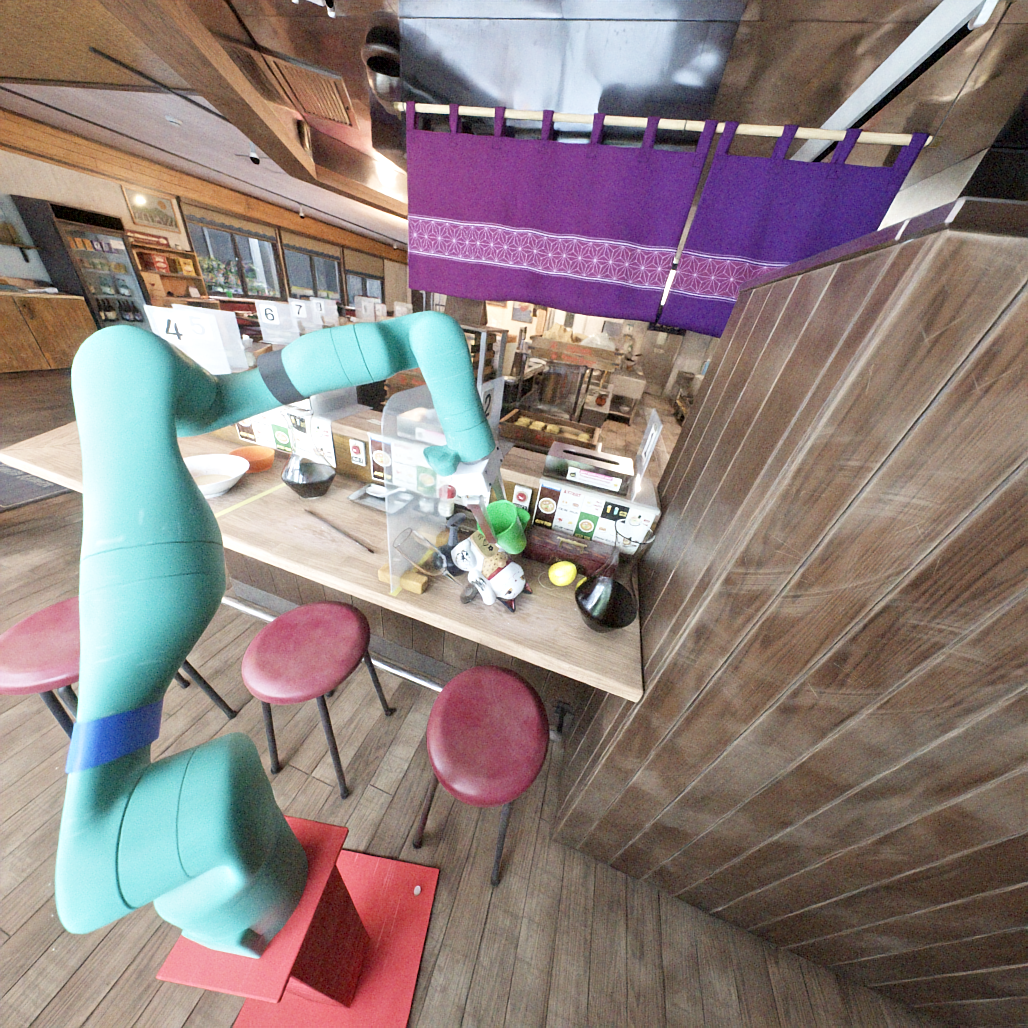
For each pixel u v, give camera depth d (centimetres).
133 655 26.1
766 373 51.6
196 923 28.5
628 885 101.5
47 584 157.5
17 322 343.1
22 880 85.7
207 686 111.3
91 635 25.6
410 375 204.4
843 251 39.8
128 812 23.6
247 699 128.9
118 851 22.5
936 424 33.0
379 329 39.3
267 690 79.9
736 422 57.5
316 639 92.1
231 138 305.2
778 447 42.7
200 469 99.1
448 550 82.3
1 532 179.4
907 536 38.3
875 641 45.1
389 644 146.5
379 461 107.5
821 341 39.7
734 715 59.1
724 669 55.0
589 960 88.5
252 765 28.7
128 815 23.5
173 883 23.8
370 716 130.4
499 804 69.8
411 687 142.3
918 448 34.3
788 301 51.2
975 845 56.5
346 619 98.7
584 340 235.0
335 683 85.2
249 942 34.3
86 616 26.1
